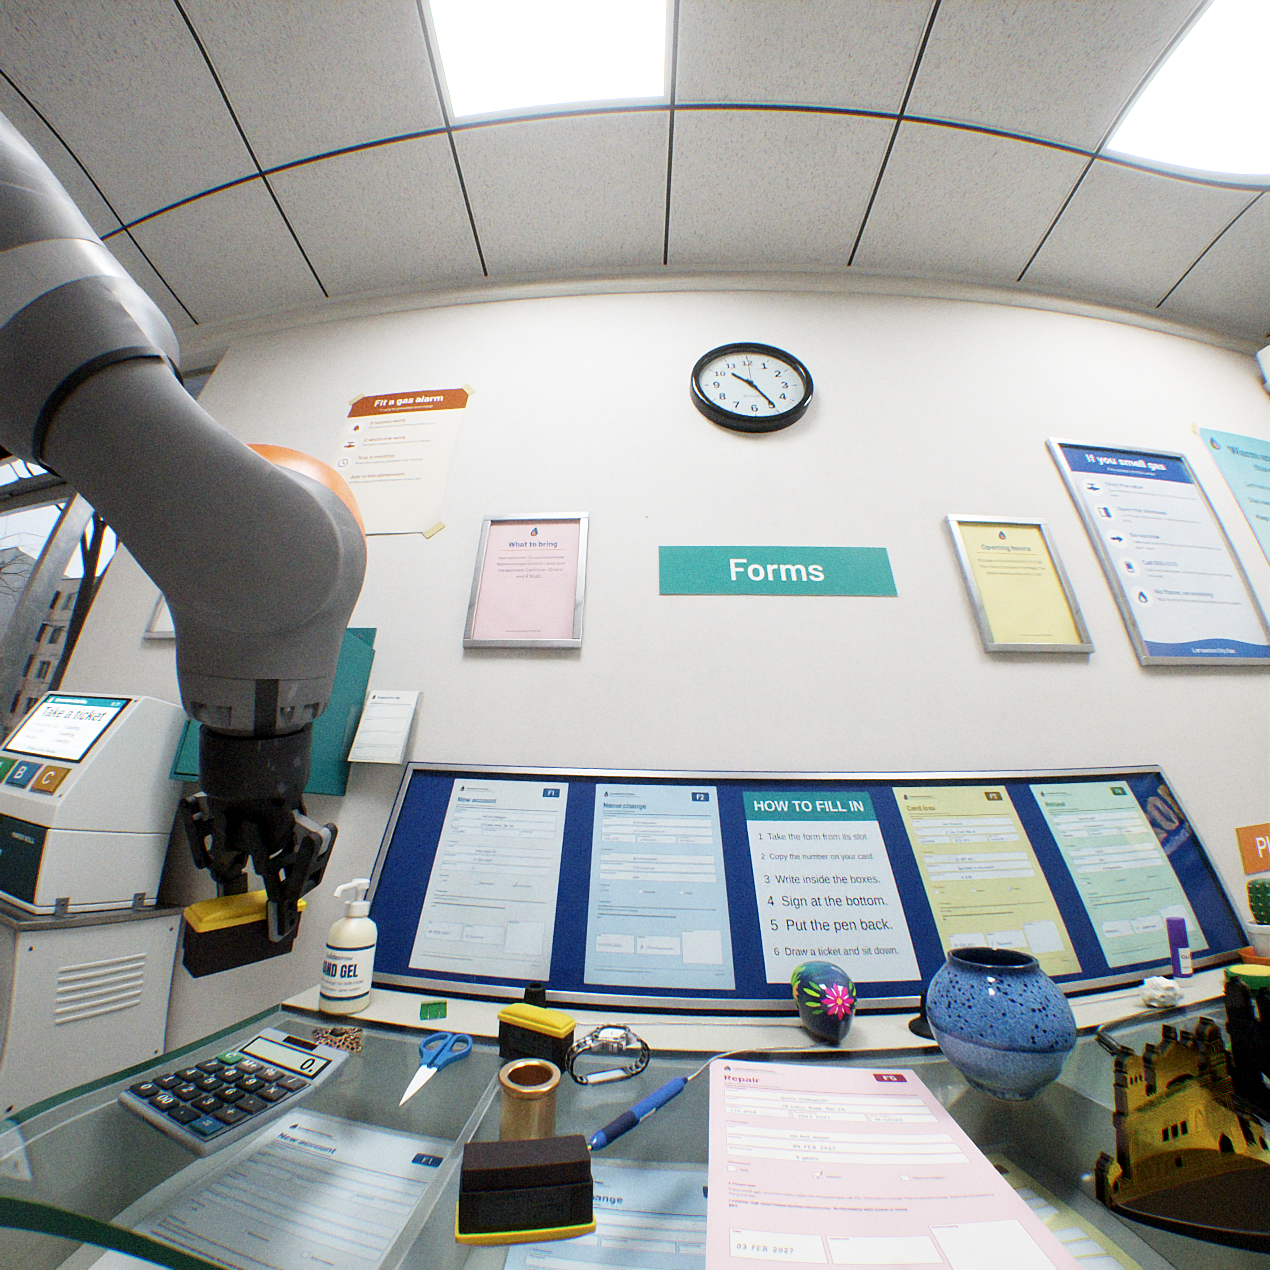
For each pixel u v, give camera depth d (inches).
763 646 33.40
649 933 23.99
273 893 11.78
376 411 45.56
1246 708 28.91
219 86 30.37
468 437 43.17
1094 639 31.98
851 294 48.94
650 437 41.68
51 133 30.50
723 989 22.11
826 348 45.34
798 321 47.26
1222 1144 7.66
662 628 34.41
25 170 5.94
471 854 27.13
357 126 36.99
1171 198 35.07
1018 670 31.51
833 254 48.93
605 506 38.97
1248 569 33.34
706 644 33.72
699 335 47.01
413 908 25.20
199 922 10.63
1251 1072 9.52
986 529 35.84
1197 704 29.45
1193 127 29.63
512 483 40.58
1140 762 28.37
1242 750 27.80
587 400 44.05
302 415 46.49
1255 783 26.80
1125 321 46.29
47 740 24.22
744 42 31.28
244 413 47.67
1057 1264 6.19
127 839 25.19
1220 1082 8.05
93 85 28.20
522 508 39.43
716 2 28.44
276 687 10.62
